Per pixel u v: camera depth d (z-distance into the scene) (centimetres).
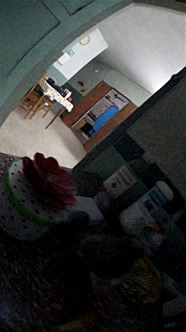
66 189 13.5
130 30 189.6
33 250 12.2
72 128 531.3
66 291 10.5
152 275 16.7
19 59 76.0
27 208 10.3
